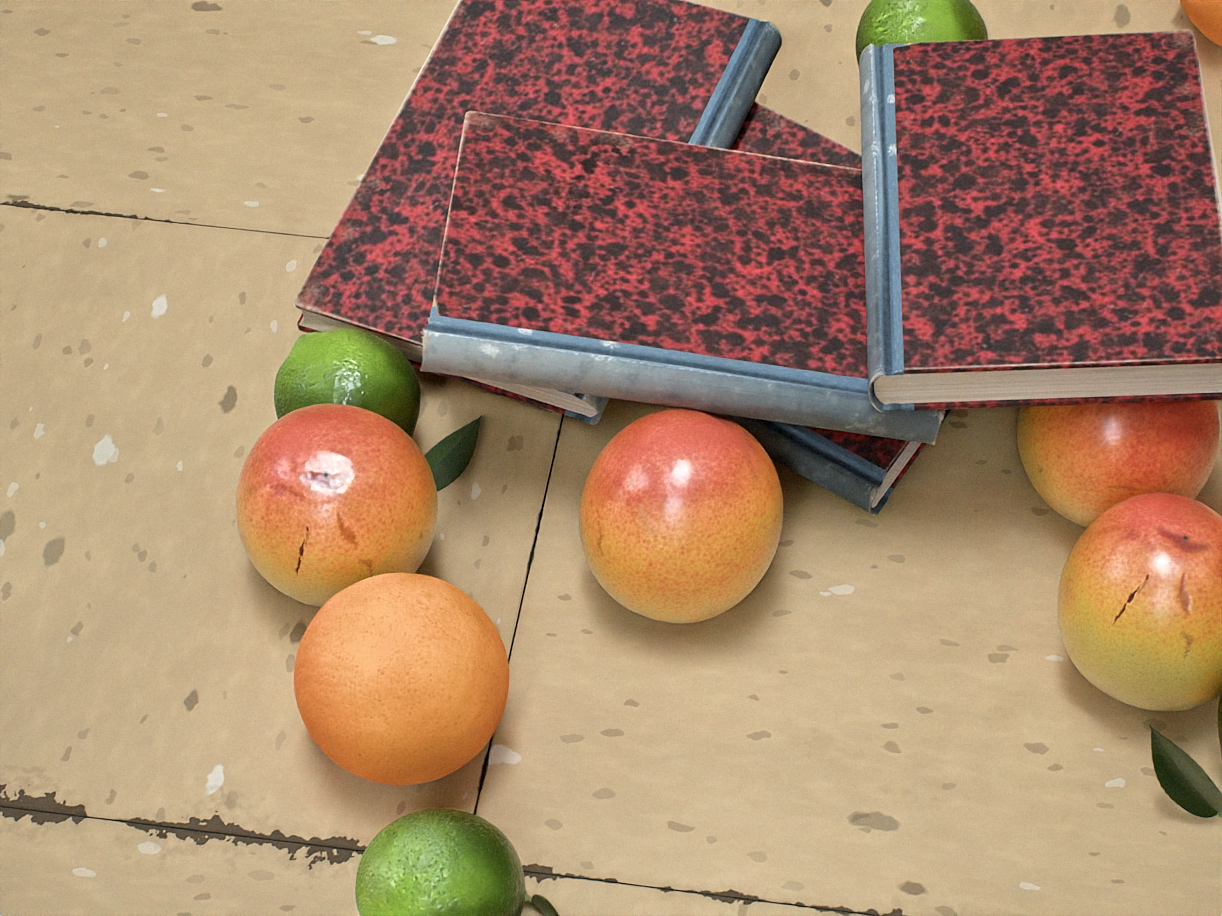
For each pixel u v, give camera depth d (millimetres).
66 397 1208
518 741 1092
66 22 1366
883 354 1087
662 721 1098
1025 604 1134
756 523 1086
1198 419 1110
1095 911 1042
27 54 1351
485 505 1169
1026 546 1153
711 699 1104
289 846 1061
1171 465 1107
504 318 1102
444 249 1125
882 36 1264
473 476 1179
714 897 1046
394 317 1186
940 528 1160
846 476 1153
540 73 1237
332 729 1037
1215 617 1045
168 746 1091
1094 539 1066
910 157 1161
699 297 1124
